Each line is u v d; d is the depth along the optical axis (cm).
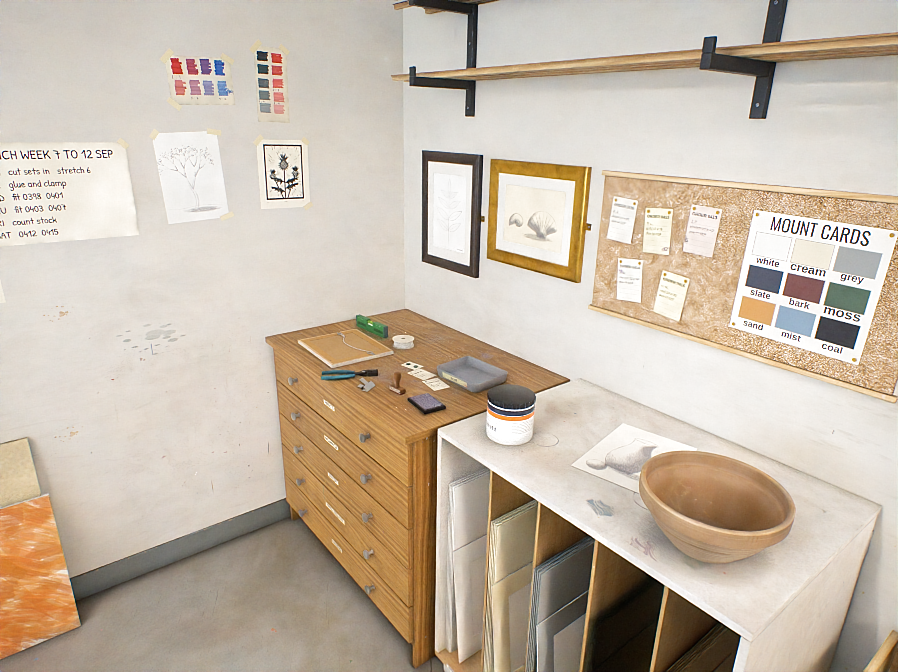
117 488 219.5
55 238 185.9
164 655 198.9
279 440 256.6
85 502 213.9
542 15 183.4
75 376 200.6
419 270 263.1
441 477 168.1
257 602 221.4
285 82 216.3
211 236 215.4
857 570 137.7
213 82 201.6
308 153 229.2
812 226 134.1
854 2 121.1
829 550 119.8
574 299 195.5
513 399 155.0
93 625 210.0
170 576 233.1
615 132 171.1
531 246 204.3
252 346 236.9
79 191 186.5
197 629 209.2
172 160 200.5
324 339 231.5
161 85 192.6
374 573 202.5
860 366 132.1
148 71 189.3
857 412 135.4
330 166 236.3
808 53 119.2
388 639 206.8
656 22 155.0
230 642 204.3
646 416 173.7
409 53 238.9
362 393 189.2
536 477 142.5
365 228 253.9
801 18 129.1
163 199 202.2
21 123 173.4
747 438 157.5
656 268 167.8
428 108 236.1
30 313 187.7
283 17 209.9
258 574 235.0
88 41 177.7
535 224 200.8
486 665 176.3
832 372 136.8
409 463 169.8
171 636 206.2
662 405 176.5
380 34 233.9
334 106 230.5
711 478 129.3
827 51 116.6
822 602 124.6
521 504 166.9
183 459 232.2
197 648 201.7
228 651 200.8
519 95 197.1
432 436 171.0
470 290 237.5
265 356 241.6
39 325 190.1
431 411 177.2
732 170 147.0
